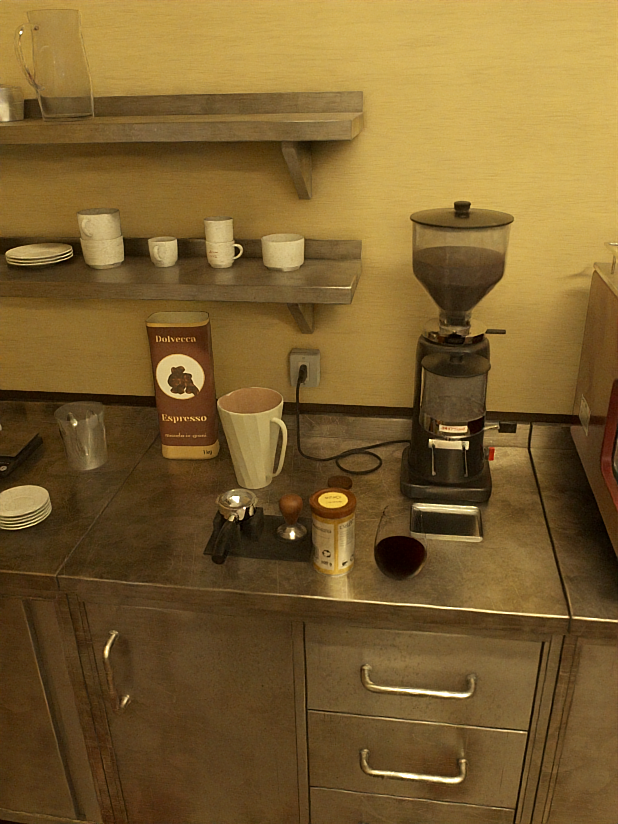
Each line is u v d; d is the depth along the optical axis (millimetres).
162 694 1443
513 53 1400
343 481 1582
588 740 1330
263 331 1724
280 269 1509
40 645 1462
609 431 1346
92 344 1806
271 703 1408
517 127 1455
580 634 1202
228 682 1401
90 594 1327
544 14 1364
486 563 1327
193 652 1381
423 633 1279
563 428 1688
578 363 1643
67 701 1495
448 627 1263
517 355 1656
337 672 1348
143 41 1490
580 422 1550
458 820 1474
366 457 1697
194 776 1536
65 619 1392
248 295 1433
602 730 1315
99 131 1340
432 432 1345
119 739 1521
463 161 1498
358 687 1357
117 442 1791
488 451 1533
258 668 1374
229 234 1524
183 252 1651
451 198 1532
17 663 1469
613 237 1516
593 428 1433
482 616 1216
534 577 1287
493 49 1402
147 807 1606
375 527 1439
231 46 1469
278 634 1330
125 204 1642
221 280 1460
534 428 1699
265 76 1484
